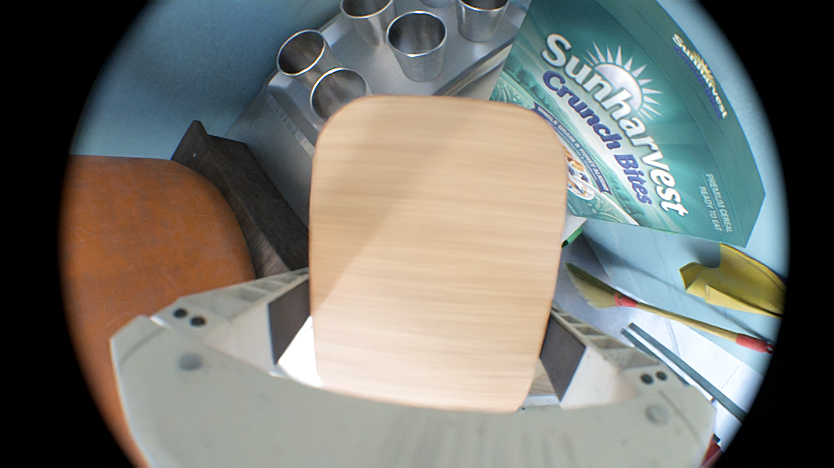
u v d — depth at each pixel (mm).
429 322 102
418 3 343
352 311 104
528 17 129
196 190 208
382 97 92
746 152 75
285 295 84
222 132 394
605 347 80
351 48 363
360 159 95
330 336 106
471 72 334
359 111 93
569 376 78
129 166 136
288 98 378
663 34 73
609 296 891
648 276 753
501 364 103
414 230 98
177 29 153
